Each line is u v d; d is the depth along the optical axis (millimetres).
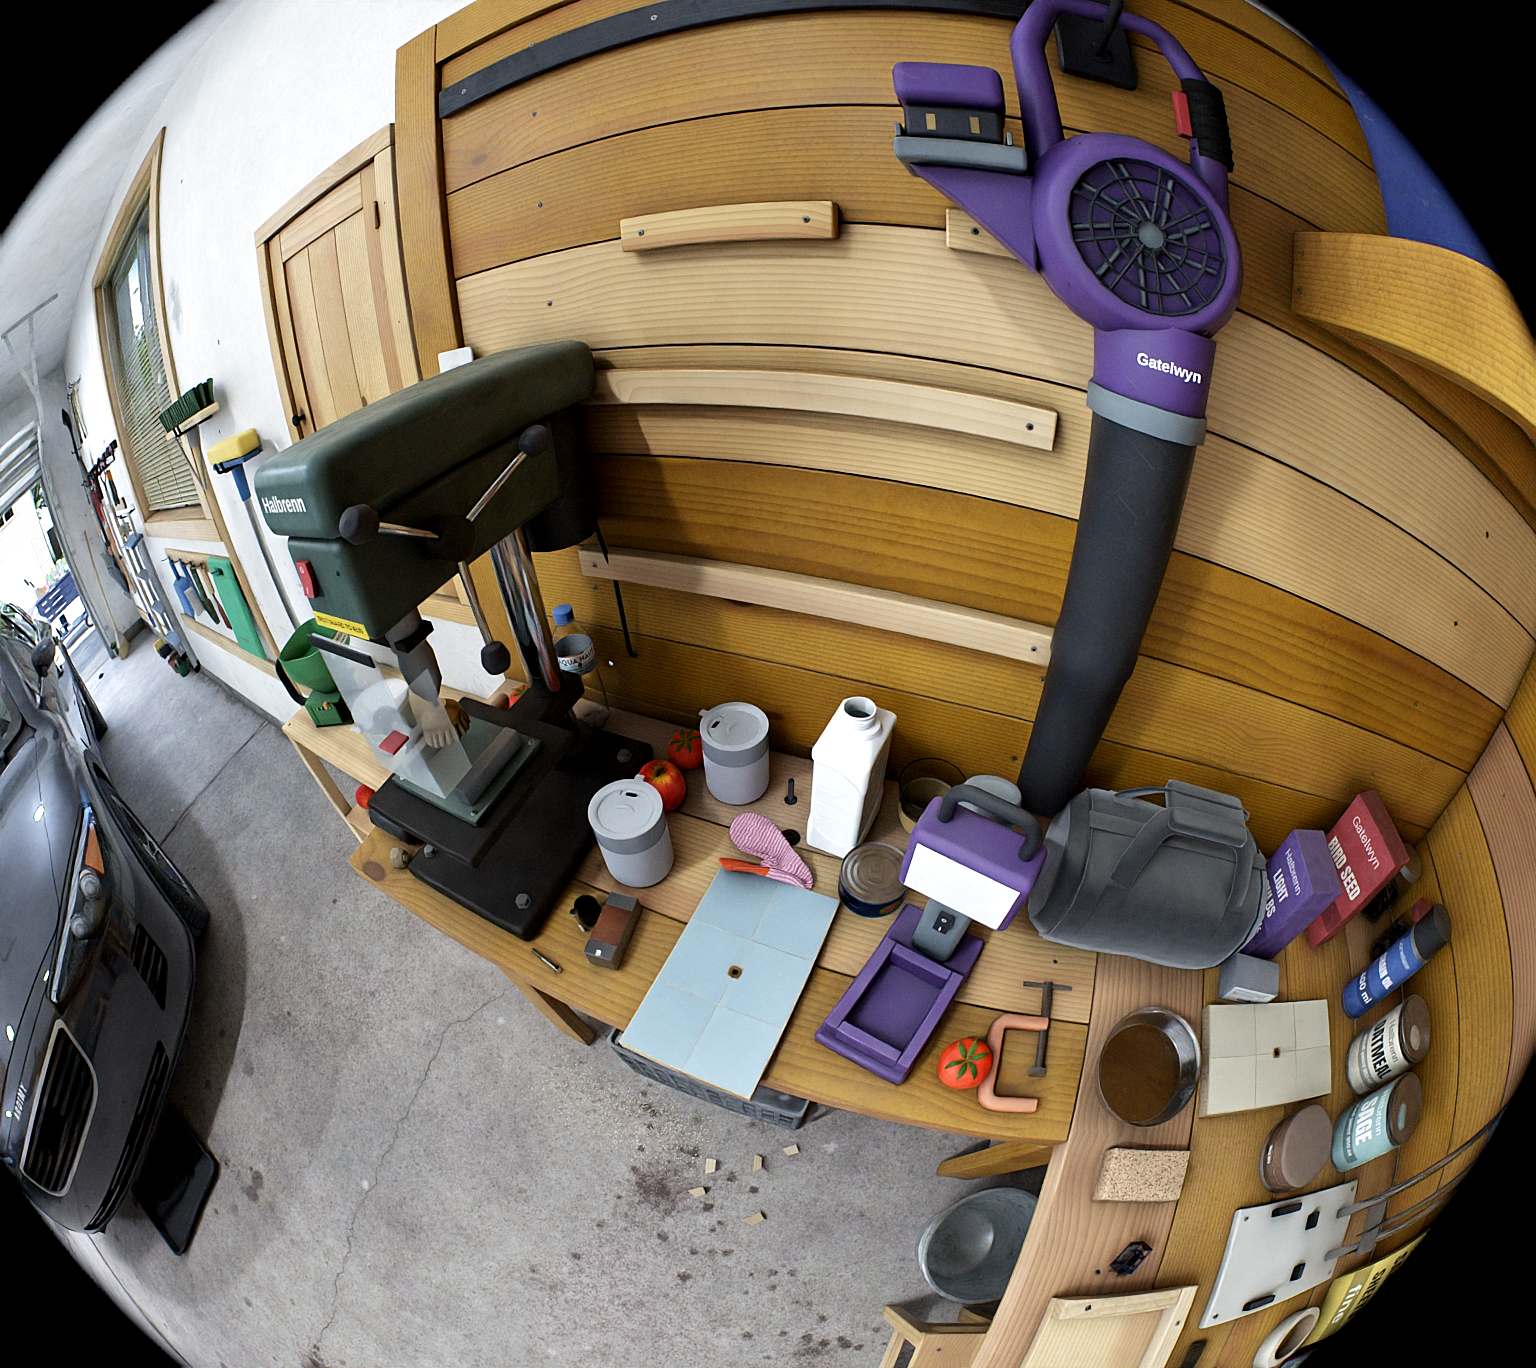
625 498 709
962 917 521
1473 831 282
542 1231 918
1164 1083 424
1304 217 173
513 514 550
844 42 261
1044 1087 472
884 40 248
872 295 449
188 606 1867
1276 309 262
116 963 706
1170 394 289
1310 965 469
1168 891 483
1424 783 392
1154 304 258
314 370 768
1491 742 265
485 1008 1405
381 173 457
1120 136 184
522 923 641
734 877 698
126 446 1490
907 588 643
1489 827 240
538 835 740
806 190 394
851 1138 1126
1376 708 409
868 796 671
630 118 373
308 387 800
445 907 683
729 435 604
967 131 227
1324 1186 205
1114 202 218
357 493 355
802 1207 991
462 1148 1071
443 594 1009
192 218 538
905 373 490
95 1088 441
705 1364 639
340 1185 890
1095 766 679
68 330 1146
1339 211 134
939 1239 869
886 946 587
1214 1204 283
